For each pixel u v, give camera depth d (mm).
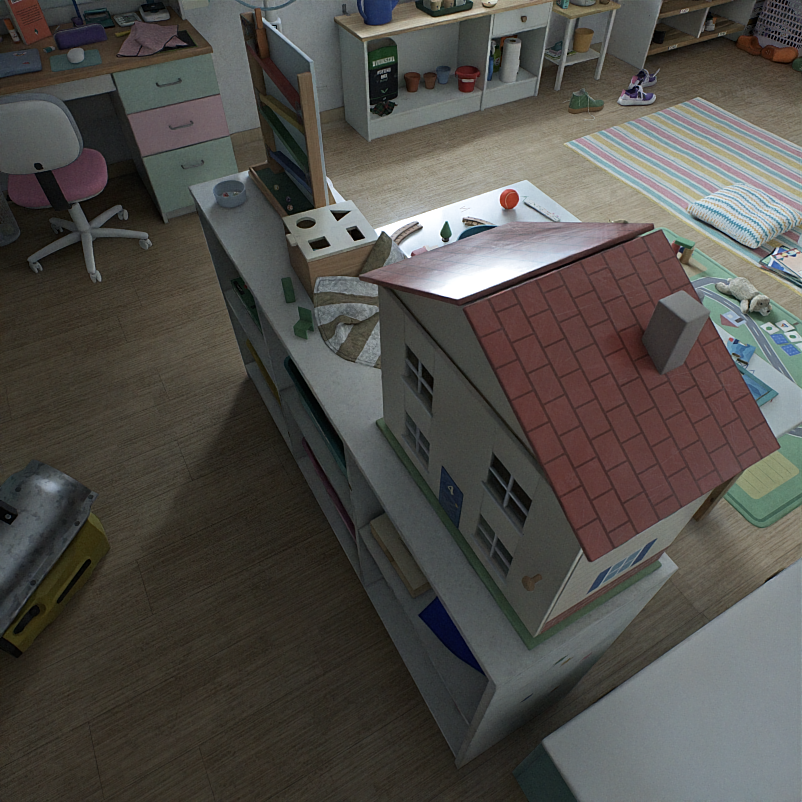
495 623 881
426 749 1473
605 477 602
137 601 1713
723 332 1592
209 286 2613
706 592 1727
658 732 1088
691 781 1039
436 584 920
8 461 2023
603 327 642
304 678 1579
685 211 2972
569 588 737
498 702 955
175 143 2667
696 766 1053
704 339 672
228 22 2975
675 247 2677
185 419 2138
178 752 1470
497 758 1460
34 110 2045
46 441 2077
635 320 655
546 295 634
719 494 1739
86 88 2364
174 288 2605
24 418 2142
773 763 1056
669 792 1029
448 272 734
